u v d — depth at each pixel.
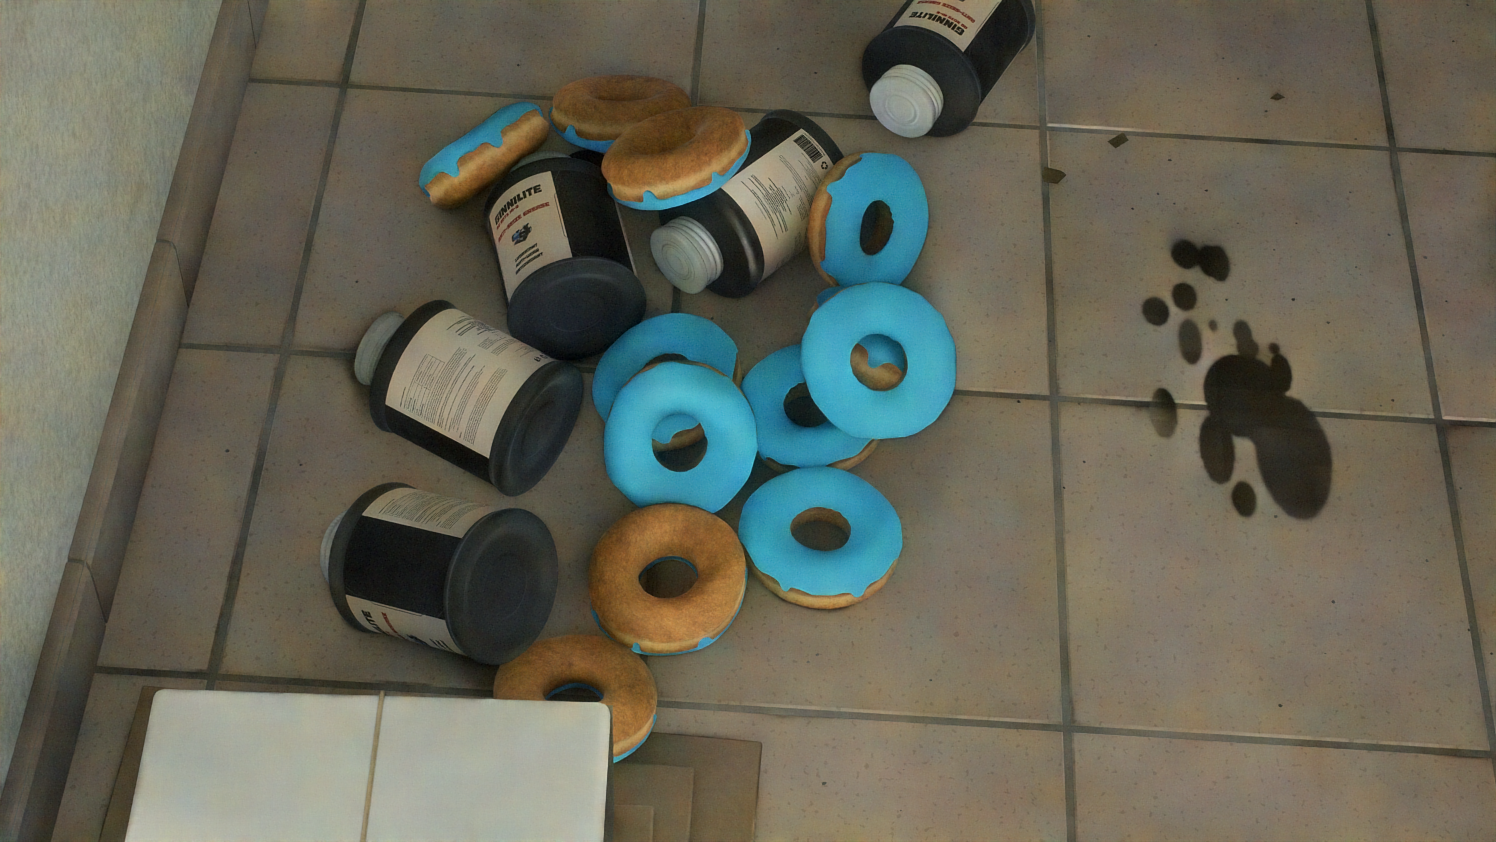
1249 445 1.552
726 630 1.448
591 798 1.212
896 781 1.387
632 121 1.632
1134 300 1.627
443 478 1.512
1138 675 1.439
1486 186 1.707
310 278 1.613
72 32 1.333
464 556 1.336
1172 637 1.457
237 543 1.477
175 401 1.543
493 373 1.453
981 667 1.438
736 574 1.431
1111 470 1.535
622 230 1.565
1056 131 1.729
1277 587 1.483
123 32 1.437
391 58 1.749
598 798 1.213
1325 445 1.554
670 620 1.413
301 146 1.690
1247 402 1.573
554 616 1.450
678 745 1.388
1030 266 1.643
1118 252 1.655
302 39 1.759
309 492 1.502
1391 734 1.419
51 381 1.333
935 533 1.499
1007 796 1.384
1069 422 1.559
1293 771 1.401
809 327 1.475
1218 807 1.384
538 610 1.397
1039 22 1.801
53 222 1.319
